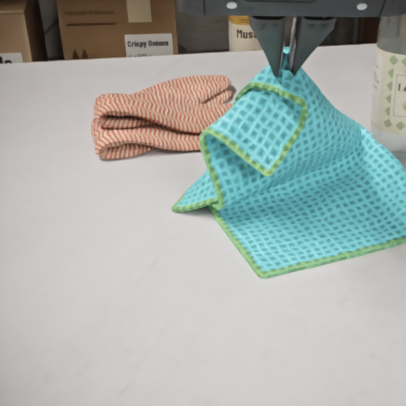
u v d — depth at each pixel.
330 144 0.552
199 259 0.503
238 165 0.515
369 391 0.386
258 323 0.438
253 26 0.421
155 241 0.524
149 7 1.460
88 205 0.573
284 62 0.476
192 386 0.389
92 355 0.412
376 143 0.589
